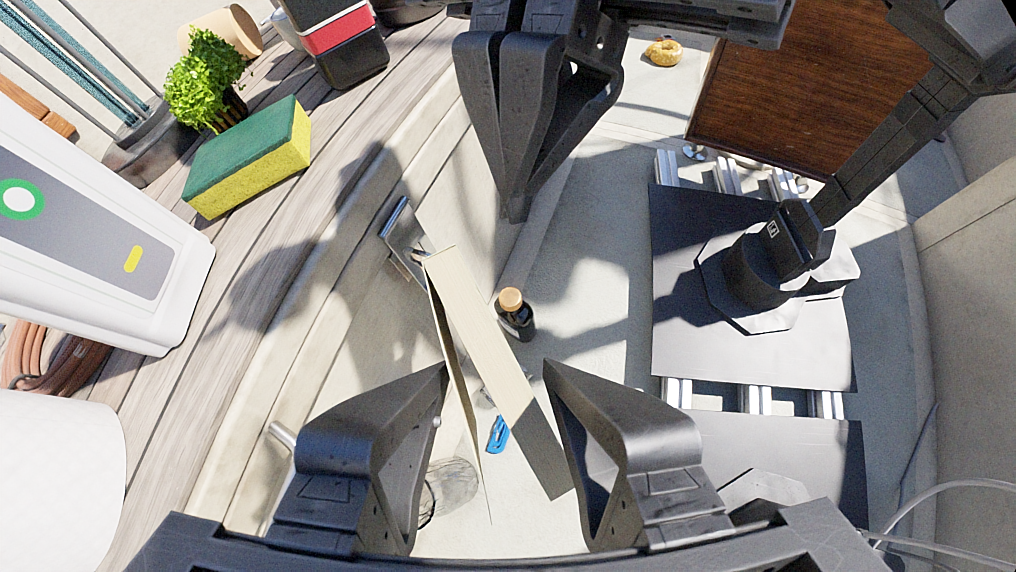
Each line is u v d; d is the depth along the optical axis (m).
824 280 0.424
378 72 0.262
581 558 0.053
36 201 0.094
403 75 0.250
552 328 0.576
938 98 0.165
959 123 0.562
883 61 0.303
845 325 0.437
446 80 0.253
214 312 0.183
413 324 0.375
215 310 0.184
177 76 0.212
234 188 0.202
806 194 0.596
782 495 0.359
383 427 0.073
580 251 0.626
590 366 0.539
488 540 0.453
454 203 0.378
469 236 0.446
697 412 0.438
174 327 0.168
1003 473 0.259
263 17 0.452
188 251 0.178
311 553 0.050
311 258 0.193
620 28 0.096
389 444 0.076
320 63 0.224
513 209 0.141
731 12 0.060
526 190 0.140
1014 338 0.289
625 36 0.100
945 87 0.158
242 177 0.198
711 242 0.531
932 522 0.322
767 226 0.422
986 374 0.317
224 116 0.260
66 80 0.261
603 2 0.092
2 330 0.243
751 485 0.375
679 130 0.718
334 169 0.212
